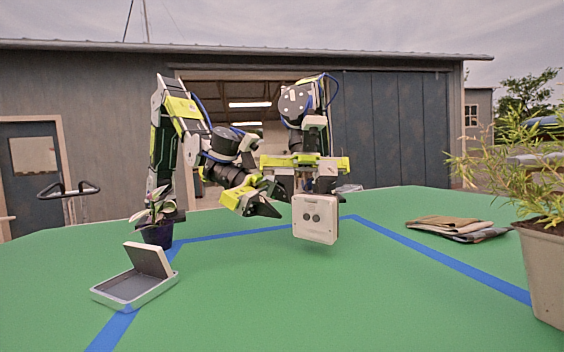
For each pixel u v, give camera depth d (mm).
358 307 242
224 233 534
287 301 261
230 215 715
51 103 3392
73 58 3425
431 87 4820
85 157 3524
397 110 4661
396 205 678
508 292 247
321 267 335
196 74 3820
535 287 204
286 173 397
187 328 230
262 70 4072
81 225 737
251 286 299
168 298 286
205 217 714
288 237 474
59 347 218
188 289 303
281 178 396
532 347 180
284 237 476
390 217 560
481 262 314
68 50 3405
